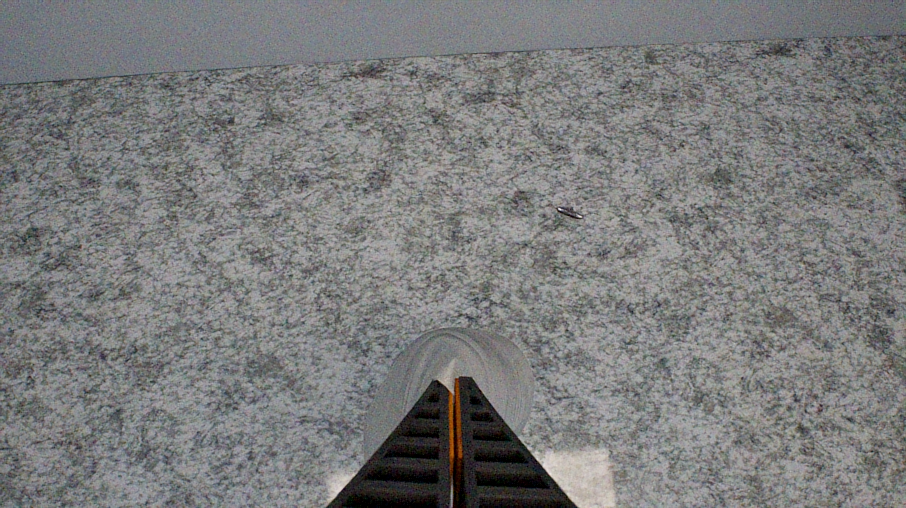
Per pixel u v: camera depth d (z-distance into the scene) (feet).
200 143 2.092
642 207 2.048
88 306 1.840
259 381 1.766
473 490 0.351
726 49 2.351
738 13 2.206
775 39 2.383
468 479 0.361
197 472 1.658
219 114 2.144
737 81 2.287
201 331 1.821
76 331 1.806
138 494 1.628
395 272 1.921
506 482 0.378
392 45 2.199
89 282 1.871
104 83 2.184
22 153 2.053
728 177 2.109
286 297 1.875
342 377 1.780
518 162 2.103
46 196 1.989
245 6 1.930
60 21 1.897
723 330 1.879
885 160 2.164
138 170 2.040
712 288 1.935
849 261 1.992
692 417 1.766
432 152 2.108
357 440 1.709
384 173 2.067
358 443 1.705
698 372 1.822
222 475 1.657
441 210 2.017
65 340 1.794
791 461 1.722
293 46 2.147
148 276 1.887
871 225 2.051
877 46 2.391
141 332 1.813
